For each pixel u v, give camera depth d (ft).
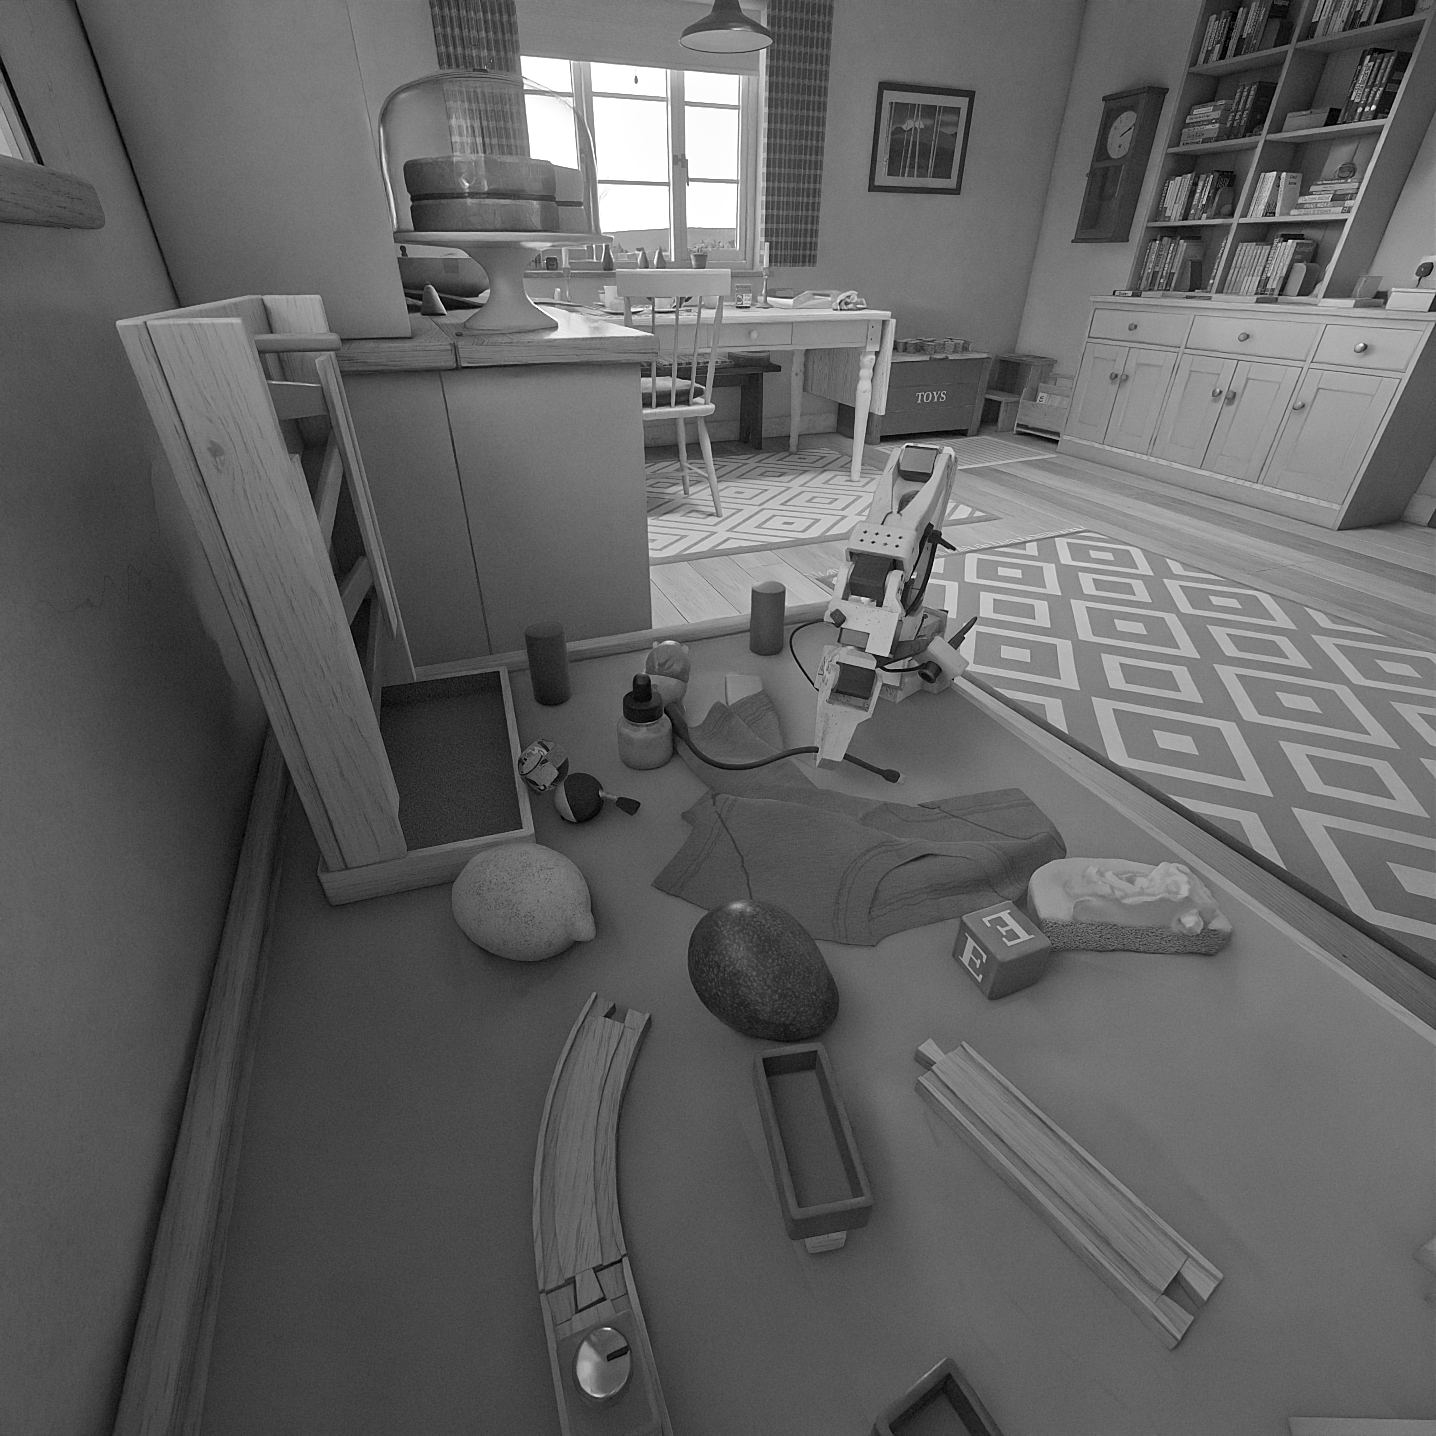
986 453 13.899
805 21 11.614
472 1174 1.216
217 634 2.054
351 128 2.276
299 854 1.867
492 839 1.762
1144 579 8.423
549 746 1.897
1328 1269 1.105
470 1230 1.146
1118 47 12.888
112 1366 0.974
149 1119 1.189
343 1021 1.459
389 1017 1.467
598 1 11.111
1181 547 9.425
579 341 2.671
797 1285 1.086
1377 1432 0.894
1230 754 5.440
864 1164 1.231
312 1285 1.084
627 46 11.506
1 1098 0.879
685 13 11.564
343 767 1.539
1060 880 1.652
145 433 1.820
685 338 9.937
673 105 12.307
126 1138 1.115
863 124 12.934
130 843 1.319
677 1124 1.287
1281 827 4.740
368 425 2.613
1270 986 1.536
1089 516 10.556
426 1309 1.060
